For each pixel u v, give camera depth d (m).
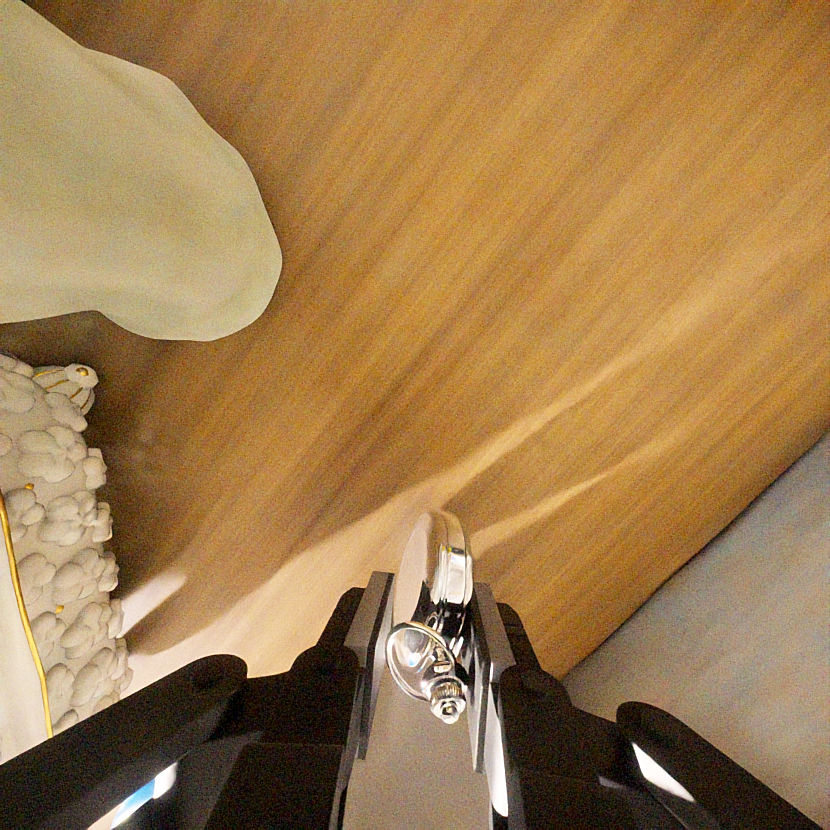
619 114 0.100
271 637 0.140
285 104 0.092
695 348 0.123
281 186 0.097
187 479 0.118
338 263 0.104
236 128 0.092
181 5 0.085
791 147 0.107
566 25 0.093
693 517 0.144
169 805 0.051
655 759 0.050
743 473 0.140
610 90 0.098
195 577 0.129
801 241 0.116
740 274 0.117
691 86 0.100
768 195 0.111
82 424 0.094
